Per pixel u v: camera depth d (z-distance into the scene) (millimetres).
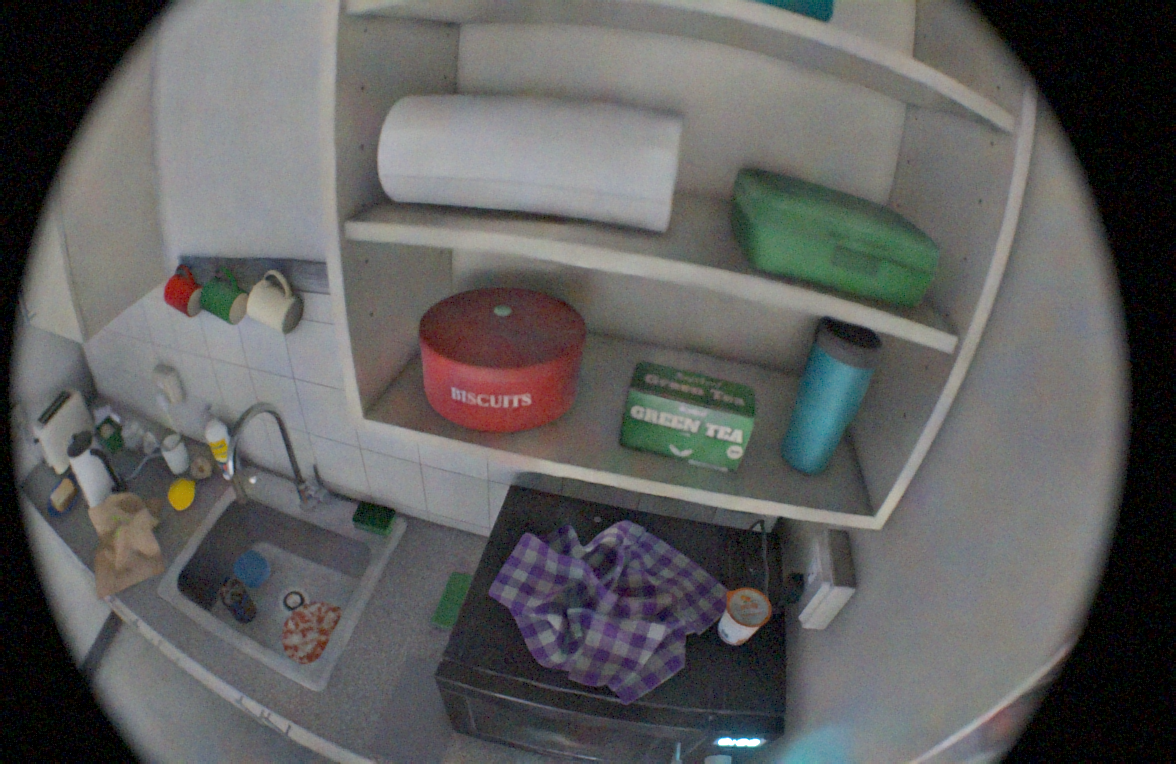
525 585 734
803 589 618
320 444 1120
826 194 433
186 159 760
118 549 864
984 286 343
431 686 844
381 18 387
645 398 542
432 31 494
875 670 435
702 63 537
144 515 930
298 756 1291
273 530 1193
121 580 816
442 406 593
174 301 872
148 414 1298
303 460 1173
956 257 396
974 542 334
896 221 408
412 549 1110
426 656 900
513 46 567
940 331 392
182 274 900
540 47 563
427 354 568
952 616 332
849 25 446
